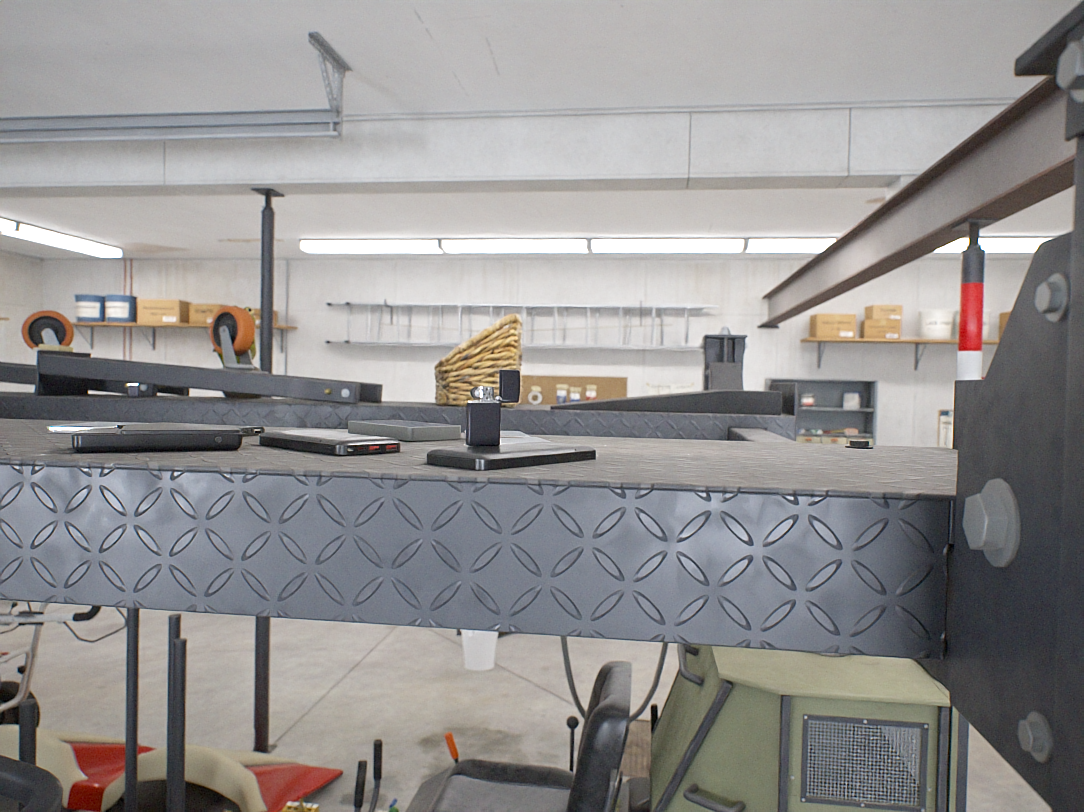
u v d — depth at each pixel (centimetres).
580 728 419.0
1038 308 39.4
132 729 260.6
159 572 61.0
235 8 254.2
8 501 62.7
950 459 80.6
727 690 176.6
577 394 735.0
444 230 620.7
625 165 339.3
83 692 452.3
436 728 415.3
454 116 347.3
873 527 53.8
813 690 168.1
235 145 363.1
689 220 563.7
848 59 283.3
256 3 250.5
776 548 54.7
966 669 49.0
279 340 785.5
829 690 168.3
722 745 179.4
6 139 313.1
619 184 350.1
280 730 409.0
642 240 631.7
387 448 75.0
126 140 308.1
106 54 292.9
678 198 498.4
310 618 59.4
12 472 62.6
